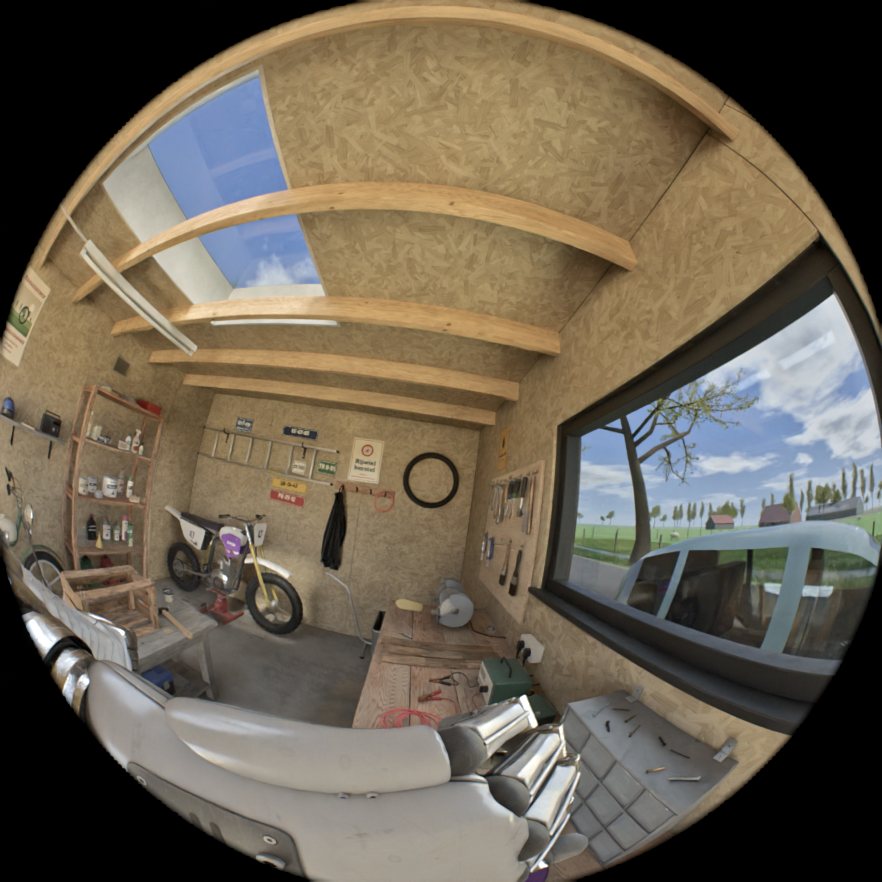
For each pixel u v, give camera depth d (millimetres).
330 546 2426
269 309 1091
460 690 705
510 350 1423
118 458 1330
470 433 2948
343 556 2573
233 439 2641
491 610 1498
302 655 1758
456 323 1141
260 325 1368
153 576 1685
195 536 1917
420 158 479
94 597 301
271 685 1210
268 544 2509
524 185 527
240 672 1190
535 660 787
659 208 415
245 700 934
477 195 564
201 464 2588
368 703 565
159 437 1638
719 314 326
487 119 334
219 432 2692
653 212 446
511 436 1792
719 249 270
